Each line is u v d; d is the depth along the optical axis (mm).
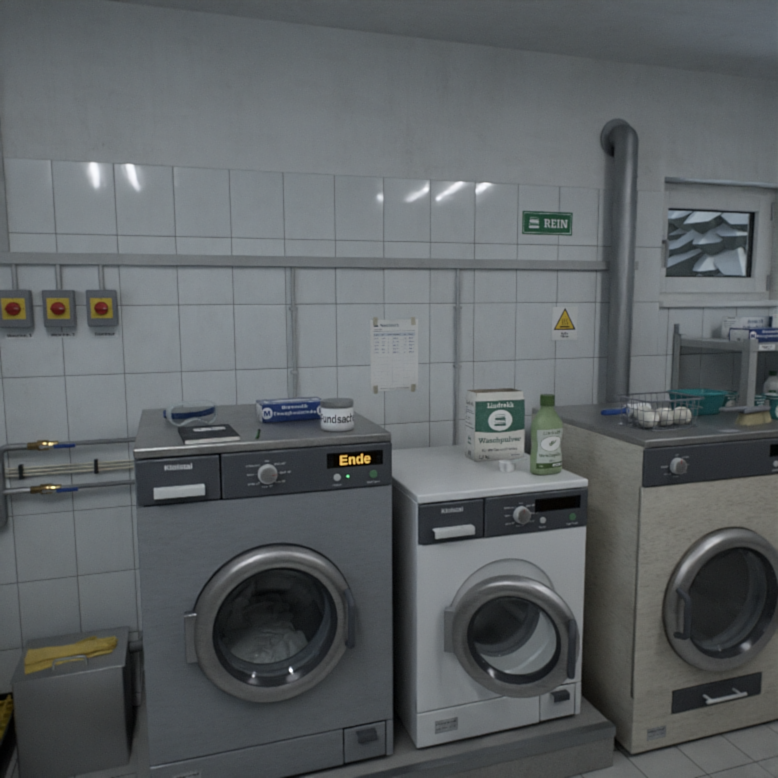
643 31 2681
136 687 2691
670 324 3264
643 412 2406
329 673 2052
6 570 2498
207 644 1880
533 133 2934
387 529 2054
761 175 3326
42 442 2426
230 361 2655
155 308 2549
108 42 2400
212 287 2602
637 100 3069
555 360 3097
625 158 2955
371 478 2013
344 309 2769
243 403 2689
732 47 2856
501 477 2276
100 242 2466
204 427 2047
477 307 2947
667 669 2373
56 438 2497
